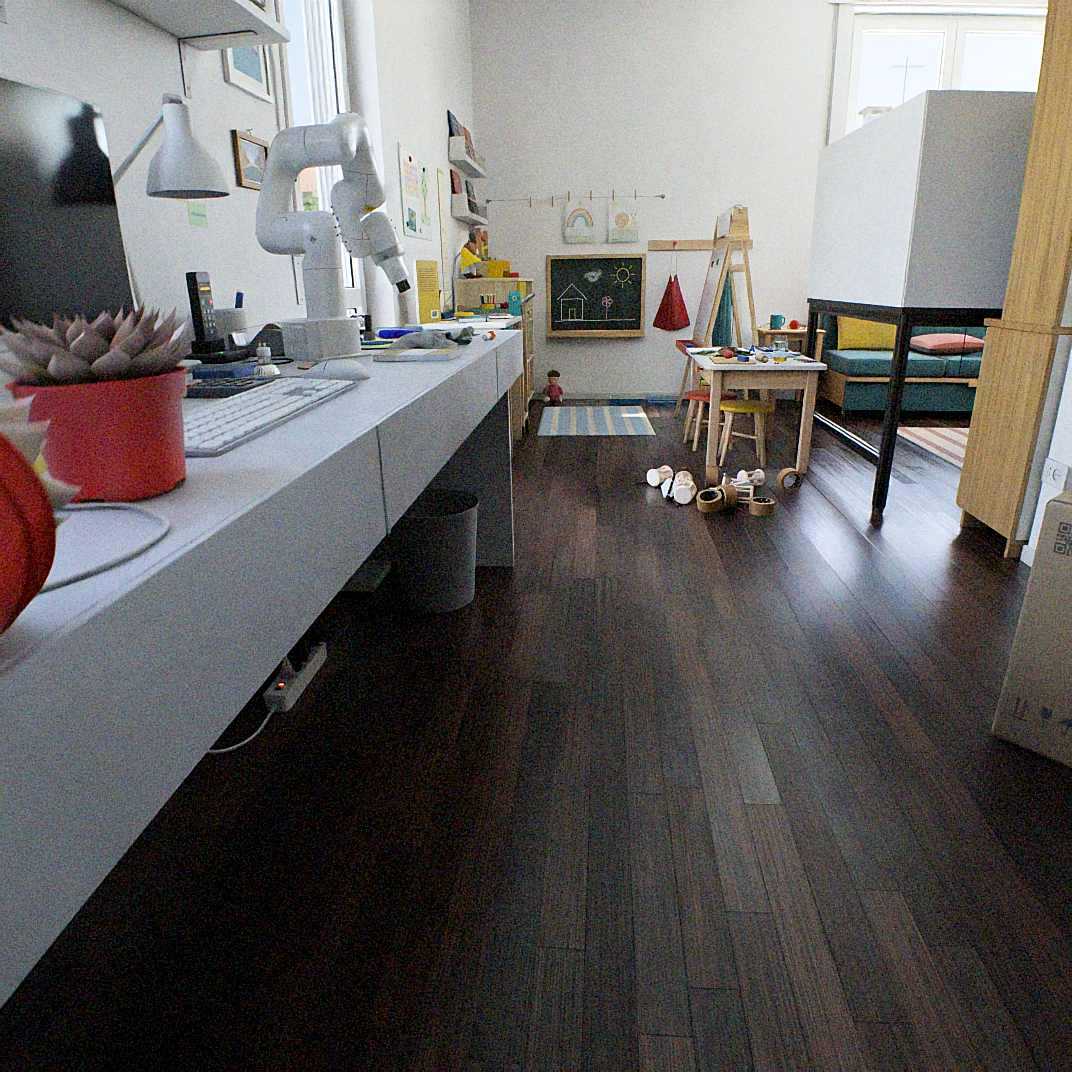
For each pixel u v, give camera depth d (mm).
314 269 1331
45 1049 830
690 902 1047
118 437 457
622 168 4888
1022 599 1991
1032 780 1267
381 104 2828
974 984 893
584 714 1522
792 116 4663
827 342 4970
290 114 1995
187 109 993
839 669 1665
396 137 3052
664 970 940
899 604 1985
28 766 275
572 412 4934
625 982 925
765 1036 846
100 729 319
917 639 1790
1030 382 2137
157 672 363
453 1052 839
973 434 2488
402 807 1258
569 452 3813
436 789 1303
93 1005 890
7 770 264
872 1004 877
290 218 1315
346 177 1476
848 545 2430
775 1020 865
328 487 599
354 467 663
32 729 278
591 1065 820
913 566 2241
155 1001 899
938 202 2335
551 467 3518
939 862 1097
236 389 925
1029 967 910
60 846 292
